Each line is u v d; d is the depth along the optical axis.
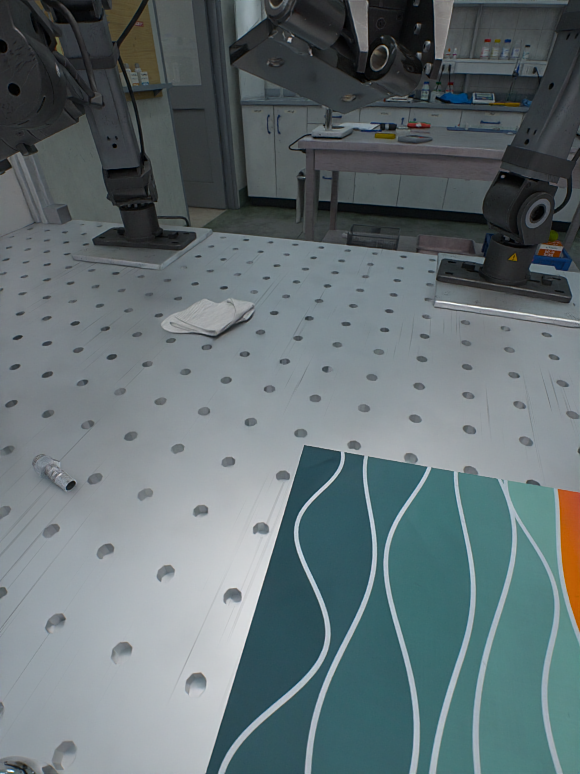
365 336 0.498
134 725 0.204
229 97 3.258
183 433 0.371
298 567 0.271
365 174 3.407
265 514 0.304
